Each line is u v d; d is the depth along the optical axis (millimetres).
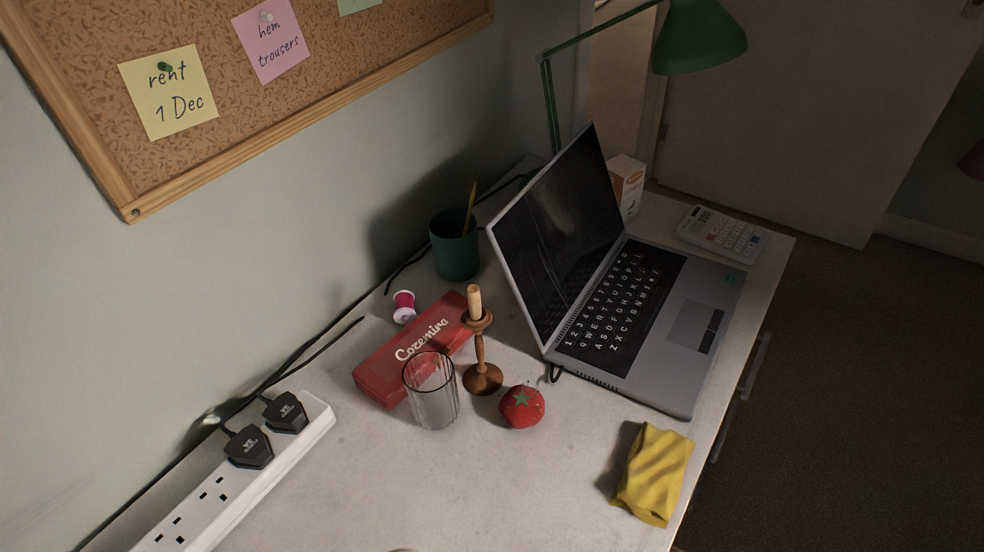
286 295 782
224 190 638
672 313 857
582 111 1404
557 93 1279
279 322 790
